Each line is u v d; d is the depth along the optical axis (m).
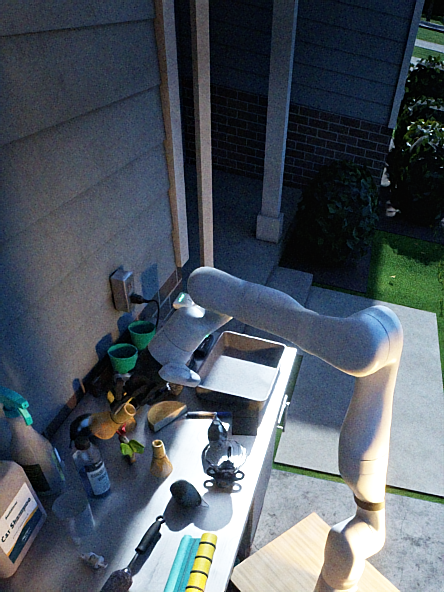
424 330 3.734
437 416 2.997
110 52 1.178
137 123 1.381
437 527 2.380
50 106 0.997
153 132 1.486
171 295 1.935
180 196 1.758
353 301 3.863
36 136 0.985
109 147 1.257
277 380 1.589
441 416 3.004
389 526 2.331
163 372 0.812
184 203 1.813
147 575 1.033
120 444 1.181
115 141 1.281
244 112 4.607
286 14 2.938
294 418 2.750
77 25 1.026
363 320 0.632
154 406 1.362
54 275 1.130
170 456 1.279
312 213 3.802
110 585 0.952
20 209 0.972
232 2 4.032
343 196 3.725
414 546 2.274
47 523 1.078
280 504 2.310
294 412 2.787
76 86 1.070
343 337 0.644
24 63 0.908
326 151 4.765
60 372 1.250
